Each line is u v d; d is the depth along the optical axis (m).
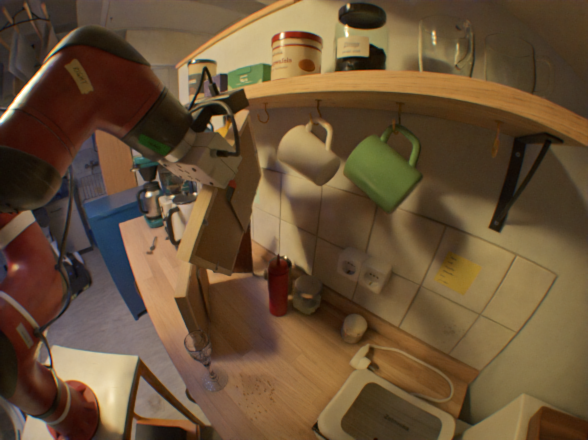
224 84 0.473
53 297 0.248
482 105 0.124
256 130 0.658
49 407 0.162
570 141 0.071
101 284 1.723
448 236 0.341
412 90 0.165
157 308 0.568
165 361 1.176
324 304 0.628
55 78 0.082
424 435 0.215
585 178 0.116
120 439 0.248
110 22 0.931
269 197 0.698
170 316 0.549
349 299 0.582
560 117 0.067
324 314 0.593
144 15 1.034
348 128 0.438
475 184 0.288
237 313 0.586
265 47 0.512
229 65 0.649
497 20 0.138
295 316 0.585
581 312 0.129
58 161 0.106
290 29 0.434
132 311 1.388
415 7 0.231
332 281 0.606
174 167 0.275
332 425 0.262
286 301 0.568
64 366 0.350
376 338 0.510
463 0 0.160
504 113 0.116
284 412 0.346
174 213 0.791
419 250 0.394
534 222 0.217
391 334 0.491
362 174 0.269
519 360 0.248
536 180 0.200
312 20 0.384
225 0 1.088
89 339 1.163
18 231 0.205
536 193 0.205
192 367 0.421
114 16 0.871
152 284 0.658
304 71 0.321
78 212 1.927
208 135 0.237
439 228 0.352
